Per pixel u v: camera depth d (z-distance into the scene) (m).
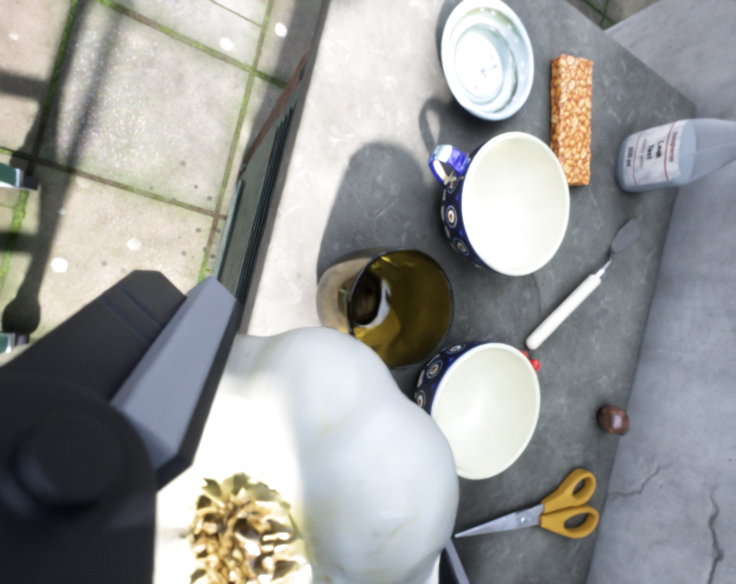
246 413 0.050
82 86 0.937
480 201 0.363
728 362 0.417
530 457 0.429
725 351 0.421
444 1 0.341
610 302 0.461
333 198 0.316
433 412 0.295
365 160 0.324
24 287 0.924
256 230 0.479
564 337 0.435
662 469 0.447
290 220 0.303
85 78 0.938
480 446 0.354
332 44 0.305
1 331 0.898
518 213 0.366
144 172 1.002
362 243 0.329
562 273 0.426
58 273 0.948
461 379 0.371
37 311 0.938
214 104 1.054
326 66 0.305
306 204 0.307
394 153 0.334
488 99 0.357
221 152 1.071
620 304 0.469
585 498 0.453
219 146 1.068
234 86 1.071
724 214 0.450
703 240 0.463
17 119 0.894
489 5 0.336
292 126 0.330
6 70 0.880
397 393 0.057
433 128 0.347
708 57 0.503
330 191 0.314
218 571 0.050
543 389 0.429
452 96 0.352
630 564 0.454
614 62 0.431
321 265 0.316
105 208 0.976
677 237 0.488
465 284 0.375
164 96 1.006
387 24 0.322
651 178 0.414
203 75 1.038
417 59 0.335
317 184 0.309
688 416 0.437
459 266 0.371
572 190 0.422
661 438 0.455
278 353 0.052
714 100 0.486
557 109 0.390
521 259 0.346
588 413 0.462
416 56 0.335
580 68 0.392
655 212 0.481
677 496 0.430
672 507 0.431
